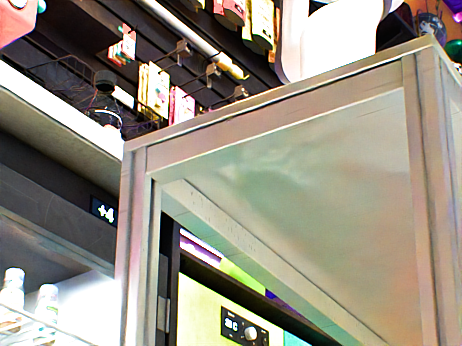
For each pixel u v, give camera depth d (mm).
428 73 1160
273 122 1257
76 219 1487
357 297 1763
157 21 2847
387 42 3747
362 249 1609
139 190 1331
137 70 2685
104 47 2519
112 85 1815
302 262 1649
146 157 1350
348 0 1511
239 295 1978
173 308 1606
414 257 1631
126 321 1266
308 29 1507
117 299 1278
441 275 1055
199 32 2976
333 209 1500
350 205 1490
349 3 1504
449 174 1111
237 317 1926
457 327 1023
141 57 2714
